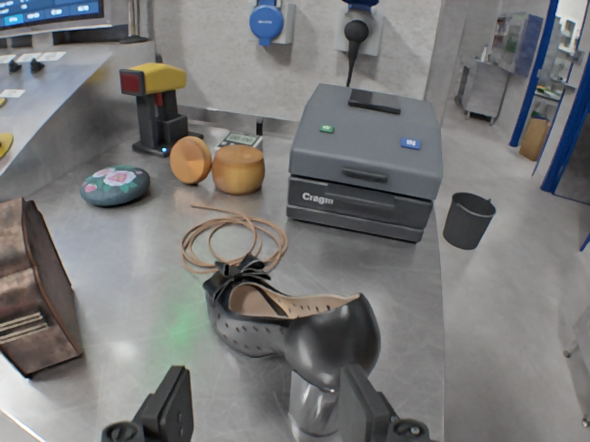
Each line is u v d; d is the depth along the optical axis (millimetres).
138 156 656
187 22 708
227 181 535
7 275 209
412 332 348
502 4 4738
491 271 1833
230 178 532
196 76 776
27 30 706
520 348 1368
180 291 371
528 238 2161
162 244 436
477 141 3897
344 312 183
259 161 544
